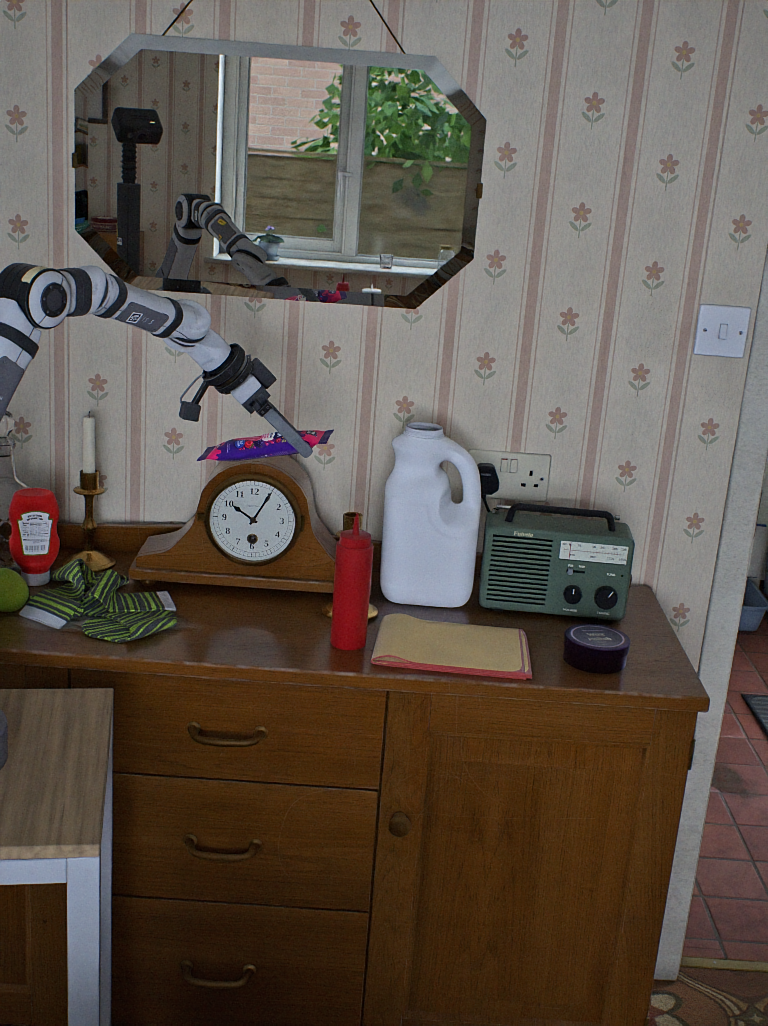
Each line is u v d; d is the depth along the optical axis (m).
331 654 1.874
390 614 2.009
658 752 1.867
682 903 2.463
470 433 2.190
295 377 2.163
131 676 1.837
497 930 1.967
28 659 1.815
